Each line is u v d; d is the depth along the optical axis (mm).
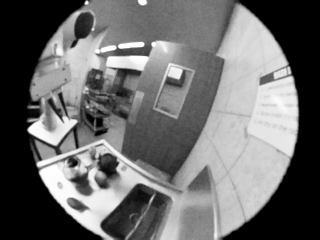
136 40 1801
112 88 3375
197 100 787
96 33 1196
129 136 1053
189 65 764
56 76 70
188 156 826
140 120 979
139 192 381
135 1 437
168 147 919
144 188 366
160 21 944
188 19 738
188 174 528
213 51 1310
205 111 775
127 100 3551
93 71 3526
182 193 353
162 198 338
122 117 3407
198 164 466
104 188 234
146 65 891
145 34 1462
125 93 3869
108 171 329
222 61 652
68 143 907
